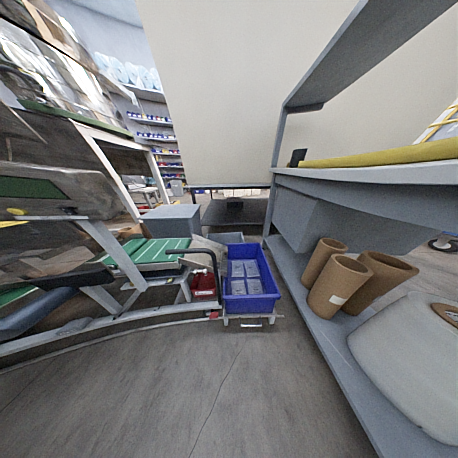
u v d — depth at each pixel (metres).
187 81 0.766
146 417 0.522
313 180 0.493
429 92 0.902
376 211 0.308
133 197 3.319
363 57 0.512
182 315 0.736
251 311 0.635
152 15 0.693
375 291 0.504
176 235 0.899
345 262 0.490
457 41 0.830
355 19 0.396
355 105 0.876
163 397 0.542
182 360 0.599
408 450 0.412
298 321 0.711
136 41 2.700
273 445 0.482
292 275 0.773
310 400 0.537
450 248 1.281
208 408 0.517
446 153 0.261
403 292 0.924
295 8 0.704
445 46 0.830
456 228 0.238
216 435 0.489
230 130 0.875
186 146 0.912
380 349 0.423
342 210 0.546
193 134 0.878
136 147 1.306
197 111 0.821
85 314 0.806
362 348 0.469
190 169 0.994
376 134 0.968
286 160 0.998
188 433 0.494
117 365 0.619
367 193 0.323
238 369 0.572
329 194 0.420
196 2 0.681
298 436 0.494
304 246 0.658
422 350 0.355
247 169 1.016
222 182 1.063
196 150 0.927
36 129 0.912
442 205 0.245
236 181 1.064
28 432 0.561
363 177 0.298
